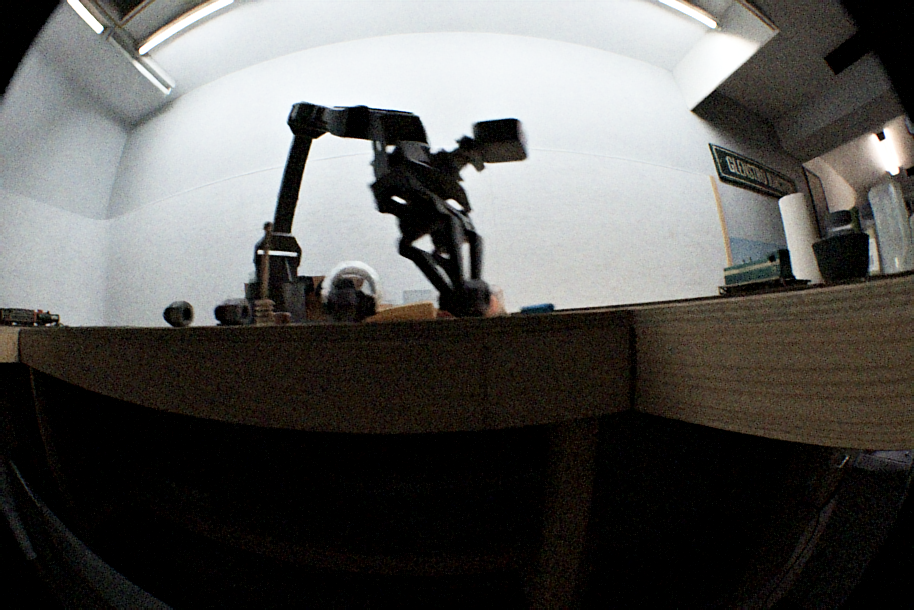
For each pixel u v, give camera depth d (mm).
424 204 263
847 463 449
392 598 652
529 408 249
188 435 950
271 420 242
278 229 587
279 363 245
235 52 930
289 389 244
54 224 583
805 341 99
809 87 619
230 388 242
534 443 919
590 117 1092
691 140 1112
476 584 629
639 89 1117
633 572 826
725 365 160
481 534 594
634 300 1032
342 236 1012
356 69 1074
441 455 908
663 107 1117
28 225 382
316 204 1016
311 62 1073
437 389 248
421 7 931
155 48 628
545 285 1024
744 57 607
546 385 251
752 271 302
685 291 1042
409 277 1012
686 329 196
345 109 317
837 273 186
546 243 1032
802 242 385
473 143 266
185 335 242
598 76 1110
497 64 1094
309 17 875
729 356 157
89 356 232
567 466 267
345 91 1067
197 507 578
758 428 126
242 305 317
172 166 1028
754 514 740
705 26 710
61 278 678
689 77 1018
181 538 879
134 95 828
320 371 246
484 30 1088
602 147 1085
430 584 635
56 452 250
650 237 1048
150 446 859
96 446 440
